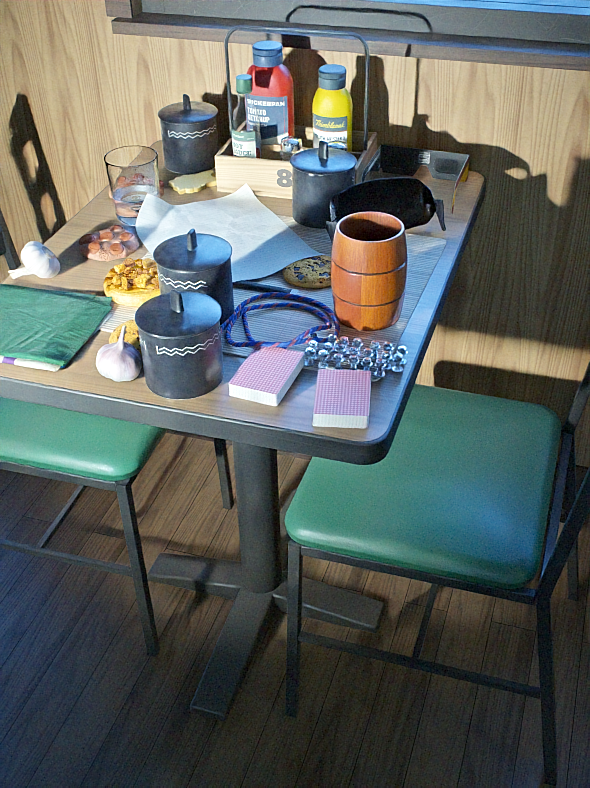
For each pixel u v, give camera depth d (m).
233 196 1.605
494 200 1.734
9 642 1.827
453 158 1.616
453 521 1.412
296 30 1.510
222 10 1.722
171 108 1.672
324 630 1.834
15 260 1.859
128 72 1.809
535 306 1.830
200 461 2.231
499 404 1.638
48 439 1.590
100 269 1.424
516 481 1.481
